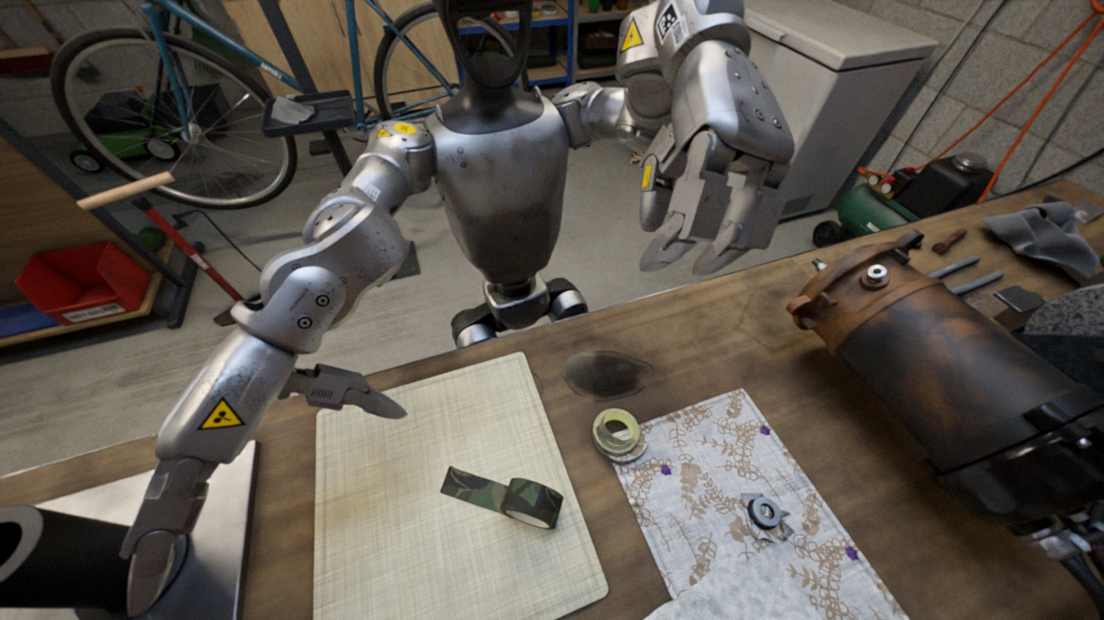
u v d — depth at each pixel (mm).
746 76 243
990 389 357
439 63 2633
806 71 1631
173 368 1569
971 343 377
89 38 1230
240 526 418
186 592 382
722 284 664
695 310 628
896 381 413
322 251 254
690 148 235
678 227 245
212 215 2160
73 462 467
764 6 1842
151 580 222
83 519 335
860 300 443
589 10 2872
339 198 327
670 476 466
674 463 476
